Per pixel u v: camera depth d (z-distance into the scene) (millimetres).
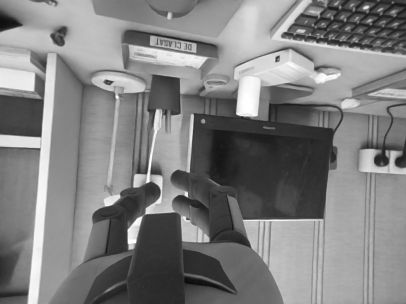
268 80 510
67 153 619
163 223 83
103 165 745
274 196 708
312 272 887
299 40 368
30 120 706
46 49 497
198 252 86
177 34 409
